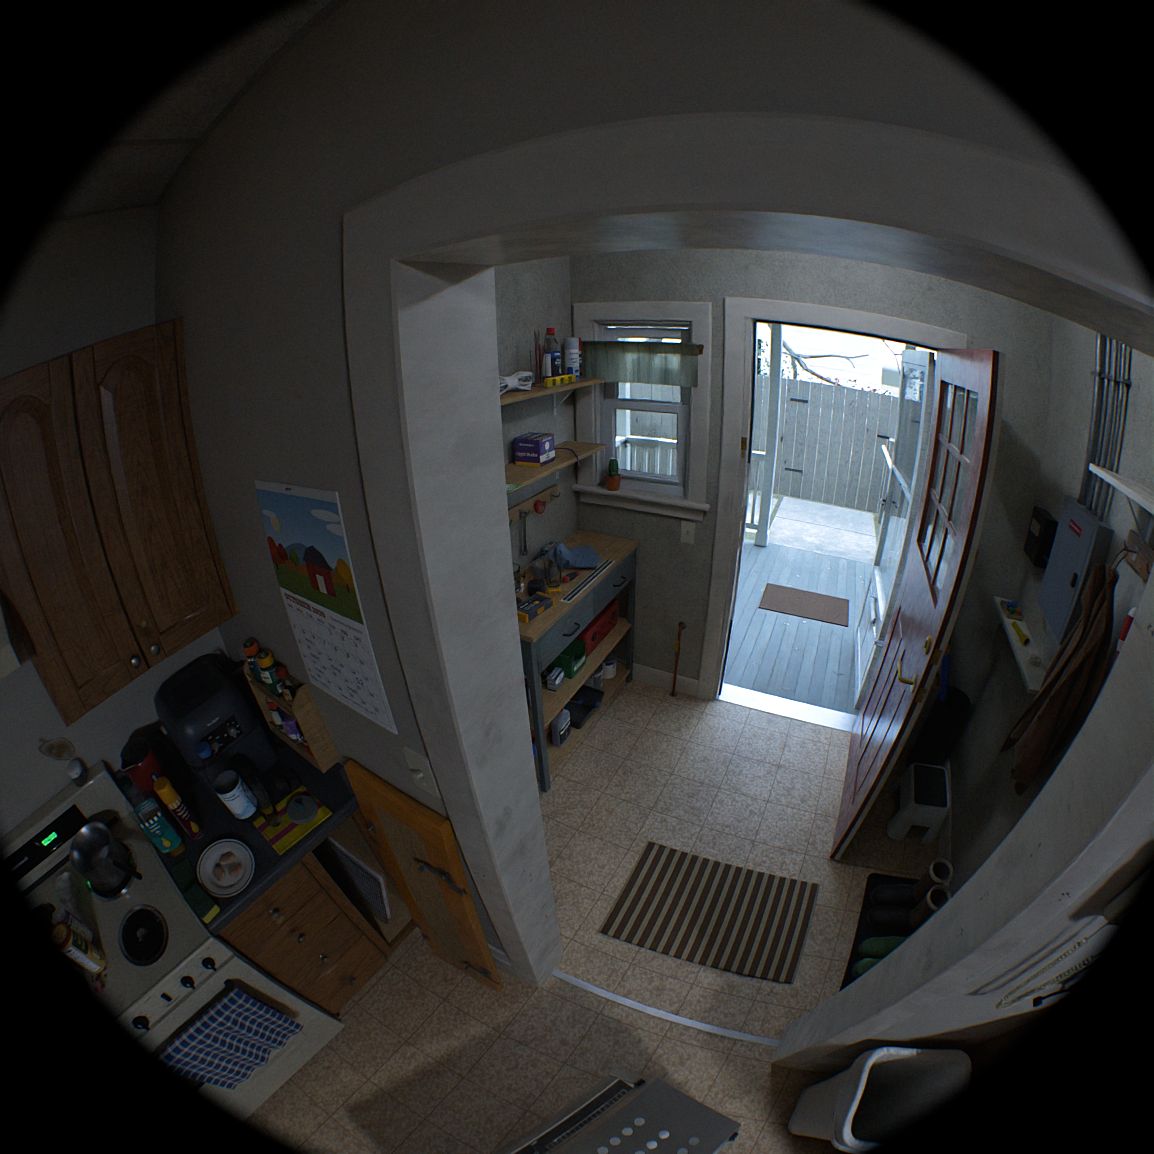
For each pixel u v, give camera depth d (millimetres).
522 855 988
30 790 600
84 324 638
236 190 513
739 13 177
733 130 238
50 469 530
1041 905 324
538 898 1128
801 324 1815
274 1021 708
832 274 1609
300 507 702
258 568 899
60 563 589
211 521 968
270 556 842
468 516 642
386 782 990
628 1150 523
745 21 181
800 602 3715
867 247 307
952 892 1285
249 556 904
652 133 264
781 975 1294
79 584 642
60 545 584
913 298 1472
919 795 1728
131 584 773
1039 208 147
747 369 1983
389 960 1395
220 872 816
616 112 278
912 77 150
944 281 1358
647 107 266
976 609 1829
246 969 728
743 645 3262
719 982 1321
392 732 861
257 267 554
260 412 679
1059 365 1136
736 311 1875
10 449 422
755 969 1343
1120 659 326
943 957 486
